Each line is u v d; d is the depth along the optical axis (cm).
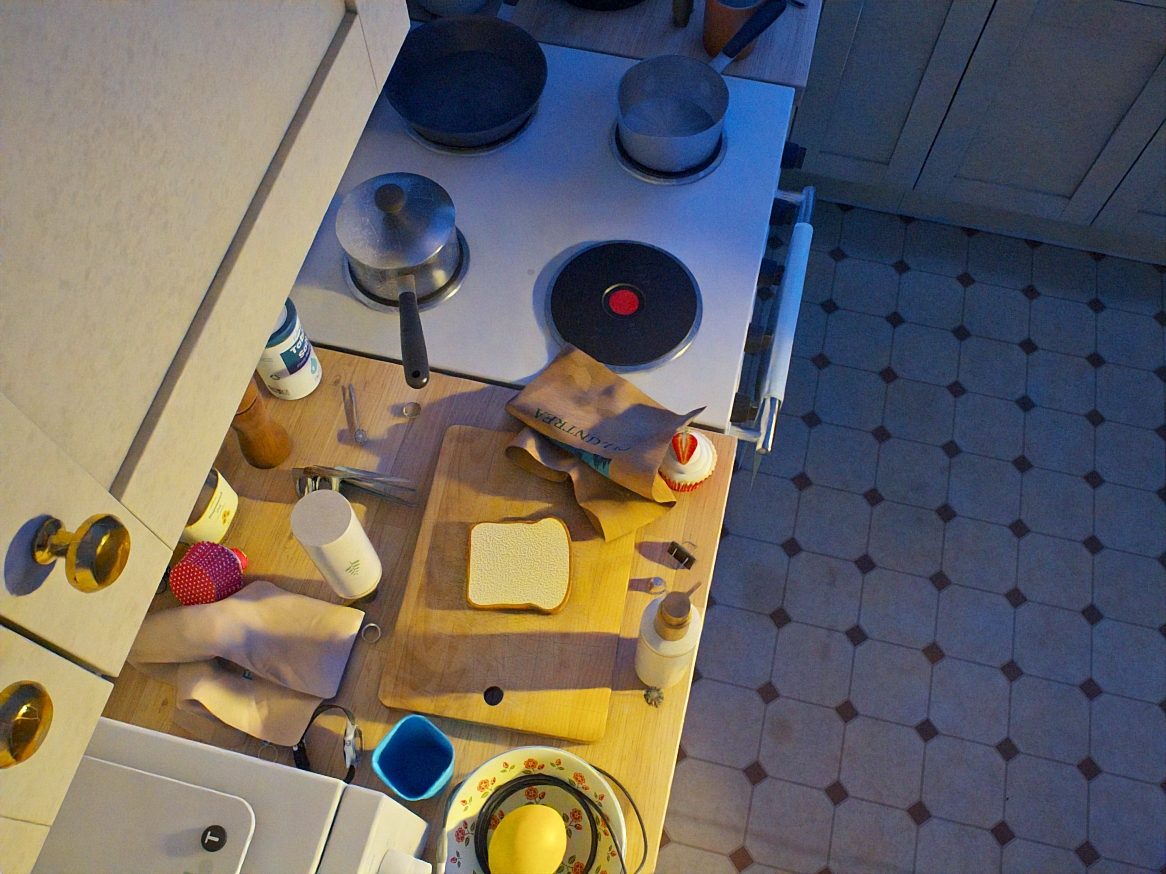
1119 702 190.9
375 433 114.9
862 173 225.8
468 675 100.5
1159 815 181.8
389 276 116.9
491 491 109.6
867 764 185.8
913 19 188.5
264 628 101.2
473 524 106.5
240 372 56.8
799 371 223.6
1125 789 183.8
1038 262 237.3
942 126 208.4
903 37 192.6
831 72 203.1
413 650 101.7
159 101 44.9
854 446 215.3
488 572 104.0
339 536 87.2
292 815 72.2
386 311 121.8
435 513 108.4
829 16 191.5
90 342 43.7
